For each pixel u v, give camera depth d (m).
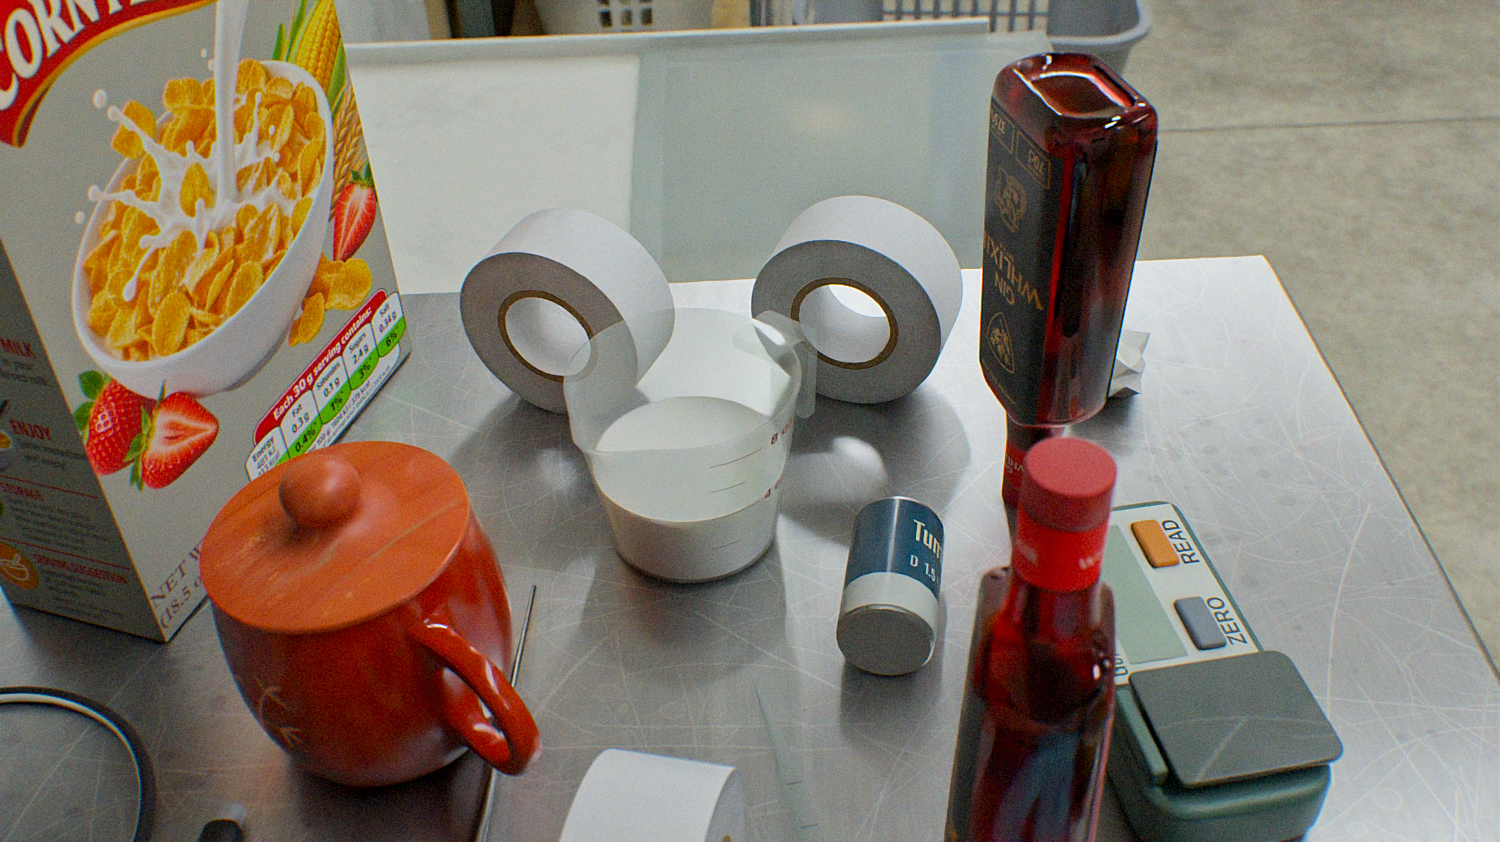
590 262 0.574
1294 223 2.379
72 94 0.434
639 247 0.592
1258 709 0.447
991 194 0.498
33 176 0.425
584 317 0.581
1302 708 0.447
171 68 0.475
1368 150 2.556
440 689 0.441
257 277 0.539
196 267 0.504
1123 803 0.453
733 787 0.394
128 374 0.480
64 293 0.446
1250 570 0.539
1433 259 2.288
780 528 0.562
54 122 0.429
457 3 2.487
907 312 0.582
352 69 1.206
